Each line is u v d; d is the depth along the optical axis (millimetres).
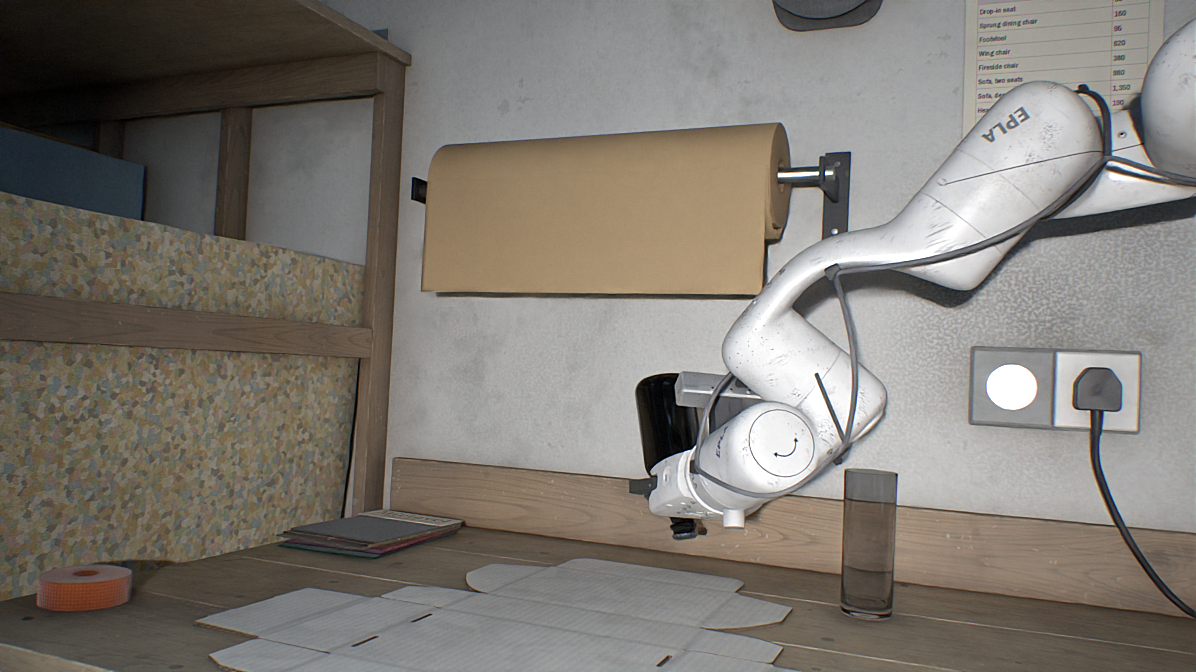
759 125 1063
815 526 1130
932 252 694
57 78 1566
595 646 768
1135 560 992
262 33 1311
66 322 913
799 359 735
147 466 1059
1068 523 1021
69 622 774
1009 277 1075
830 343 752
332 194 1479
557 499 1272
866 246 711
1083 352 1008
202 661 694
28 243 898
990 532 1052
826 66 1171
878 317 1132
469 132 1381
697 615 883
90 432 985
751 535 1161
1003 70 1085
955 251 656
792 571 1125
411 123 1423
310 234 1493
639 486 916
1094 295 1039
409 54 1421
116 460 1019
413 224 1414
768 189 1032
